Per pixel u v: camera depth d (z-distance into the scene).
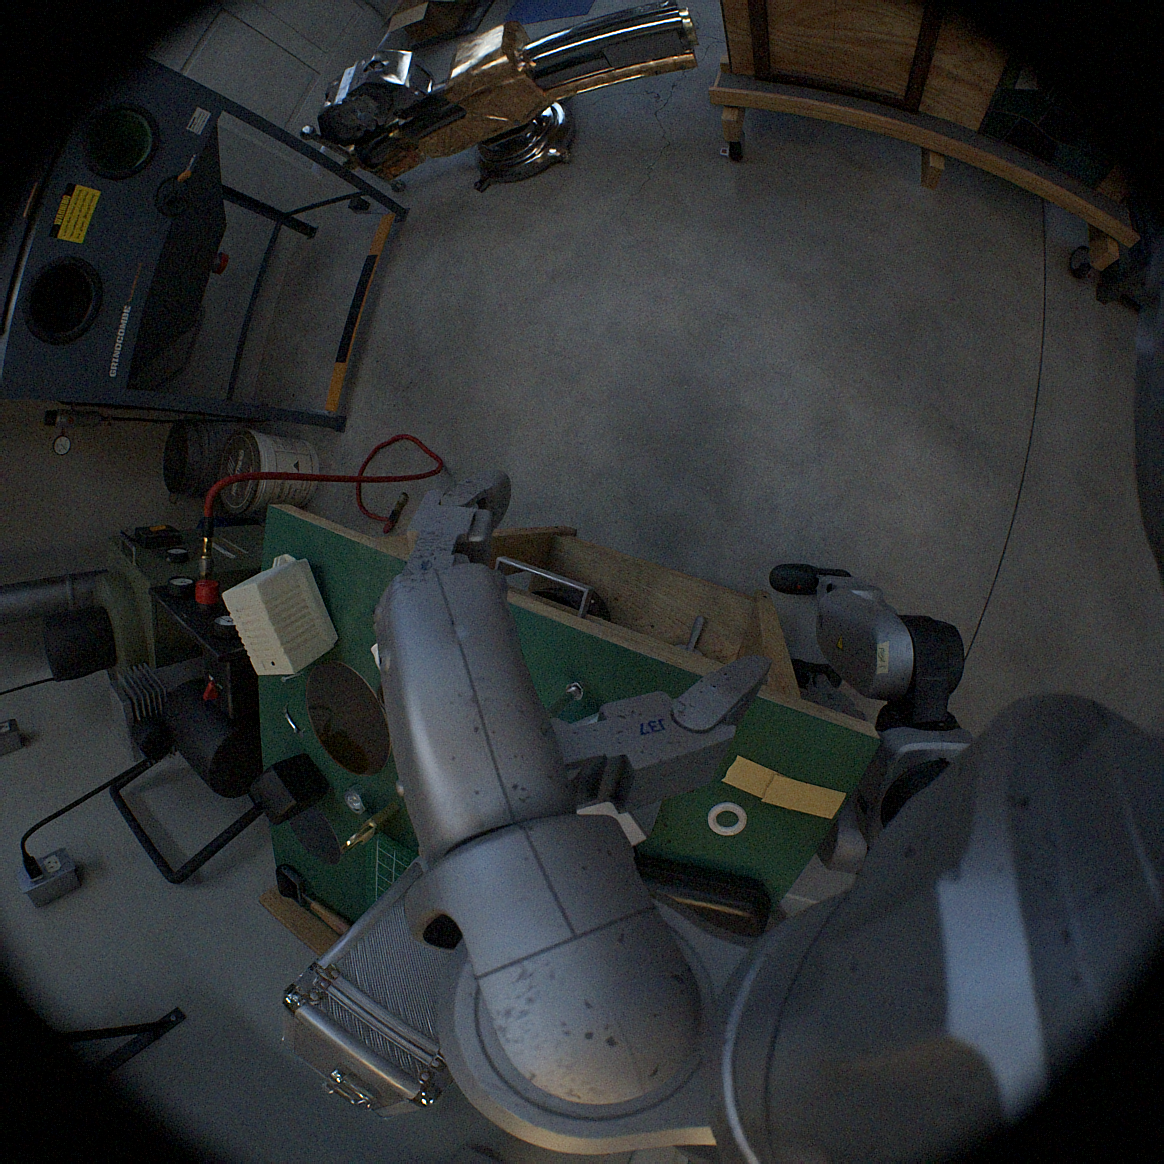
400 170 1.077
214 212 0.815
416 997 0.278
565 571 1.092
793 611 1.071
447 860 0.080
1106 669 0.742
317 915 0.573
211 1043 0.309
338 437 1.500
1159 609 0.645
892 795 0.348
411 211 1.277
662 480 1.139
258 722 0.681
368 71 0.661
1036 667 0.839
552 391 1.204
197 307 0.968
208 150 0.625
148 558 0.802
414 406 1.366
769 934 0.064
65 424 0.666
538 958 0.063
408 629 0.111
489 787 0.093
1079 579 0.765
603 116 1.001
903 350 0.874
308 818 0.514
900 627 0.404
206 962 0.422
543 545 1.059
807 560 1.042
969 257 0.744
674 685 0.318
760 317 0.987
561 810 0.097
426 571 0.128
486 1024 0.056
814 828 0.294
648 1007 0.056
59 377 0.559
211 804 0.717
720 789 0.316
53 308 0.515
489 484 0.189
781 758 0.297
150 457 1.318
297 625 0.384
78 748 0.632
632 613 1.050
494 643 0.113
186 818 0.654
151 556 0.817
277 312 1.569
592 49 0.654
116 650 0.732
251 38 0.726
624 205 1.045
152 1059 0.235
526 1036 0.053
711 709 0.137
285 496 1.454
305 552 0.433
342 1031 0.222
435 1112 0.348
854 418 0.951
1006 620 0.866
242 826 0.635
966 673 0.921
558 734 0.124
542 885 0.074
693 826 0.327
